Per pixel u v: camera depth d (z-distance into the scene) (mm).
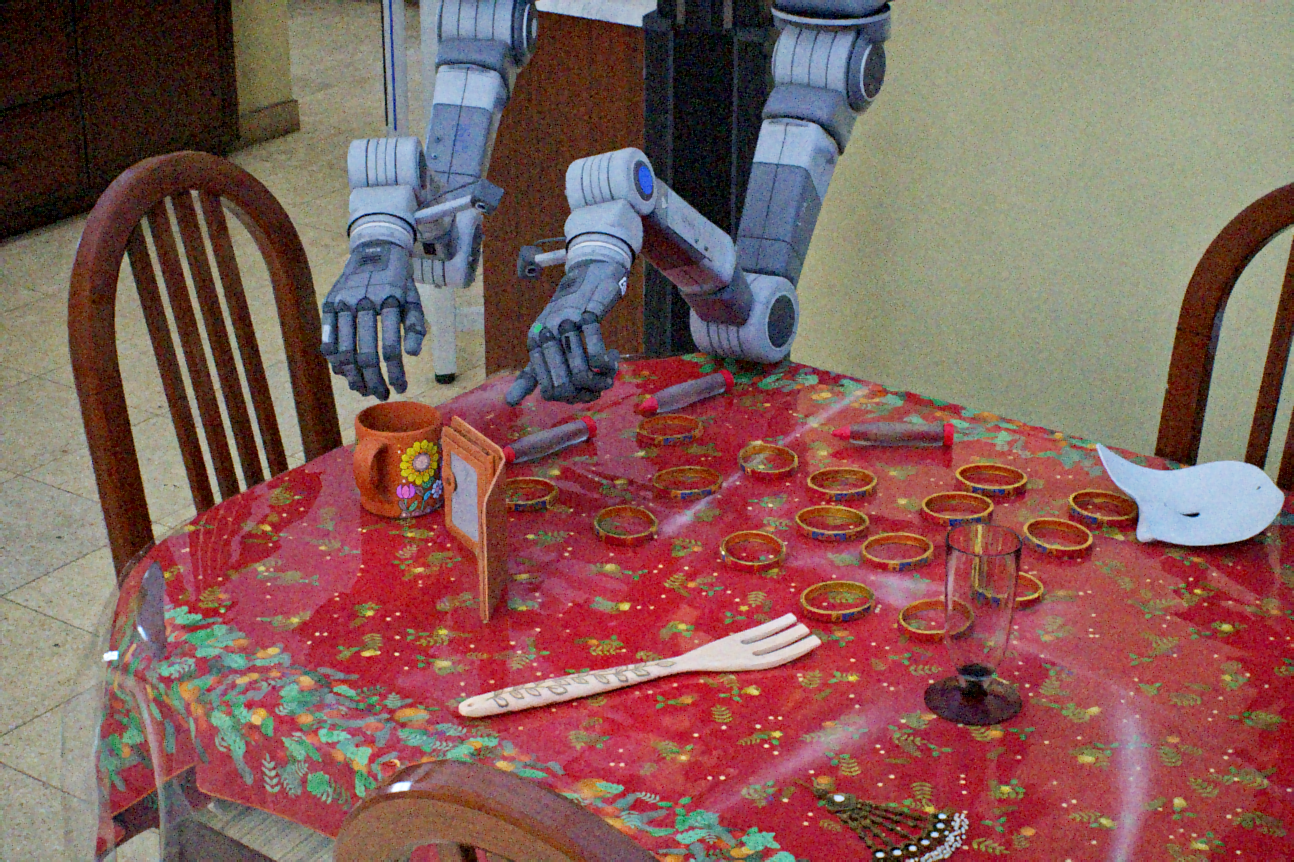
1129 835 1612
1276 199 2176
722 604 1933
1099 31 3009
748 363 2428
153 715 1864
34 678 3352
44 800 3049
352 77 6552
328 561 2005
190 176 2194
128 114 5381
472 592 1952
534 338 2048
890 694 1794
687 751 1715
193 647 1851
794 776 1683
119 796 1954
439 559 2010
